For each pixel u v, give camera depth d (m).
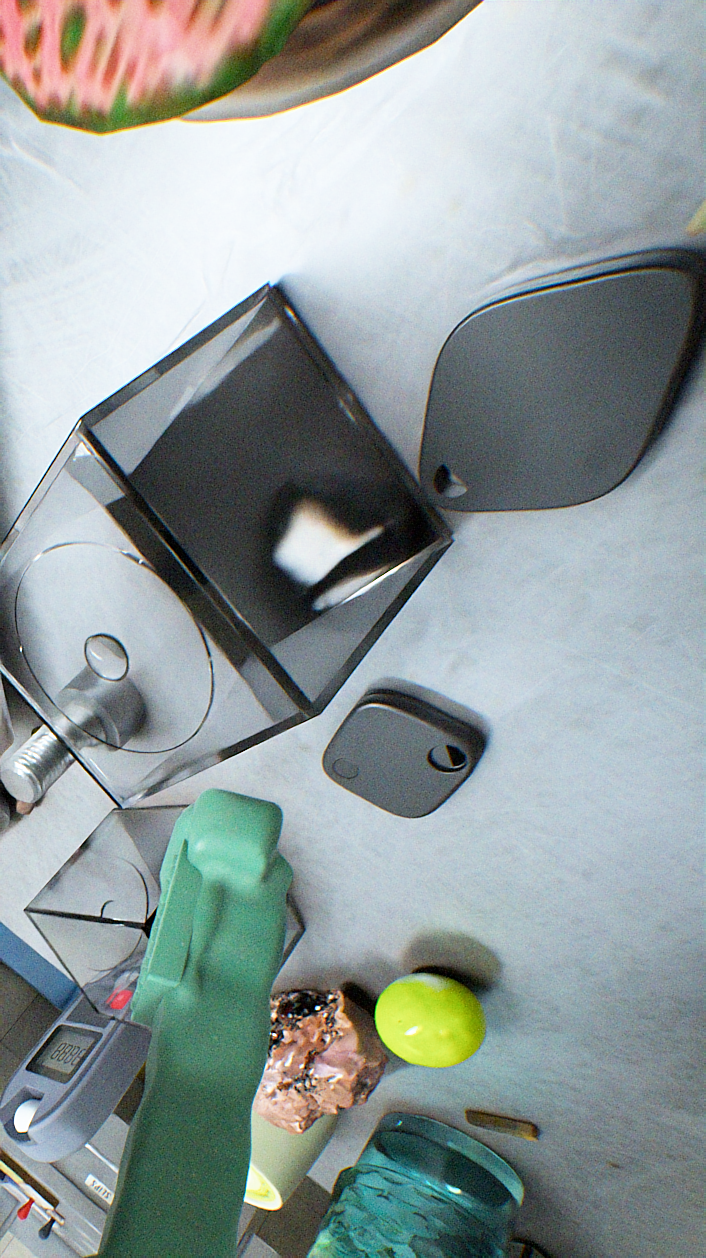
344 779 0.237
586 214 0.131
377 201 0.145
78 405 0.215
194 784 0.301
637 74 0.120
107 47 0.056
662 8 0.115
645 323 0.129
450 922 0.261
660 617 0.161
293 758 0.256
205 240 0.167
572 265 0.135
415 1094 0.354
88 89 0.059
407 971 0.295
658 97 0.120
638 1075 0.256
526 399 0.144
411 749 0.213
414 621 0.195
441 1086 0.336
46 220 0.186
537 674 0.184
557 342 0.137
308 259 0.157
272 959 0.116
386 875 0.266
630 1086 0.262
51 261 0.192
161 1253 0.093
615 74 0.121
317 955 0.328
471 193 0.137
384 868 0.264
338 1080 0.302
